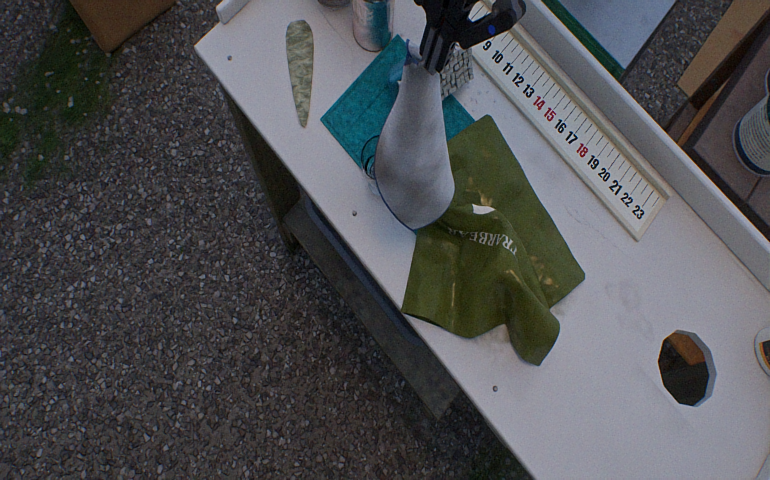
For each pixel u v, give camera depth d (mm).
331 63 918
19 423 1578
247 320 1697
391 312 1318
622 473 783
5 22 1896
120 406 1608
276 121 884
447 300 822
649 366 825
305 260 1758
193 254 1738
